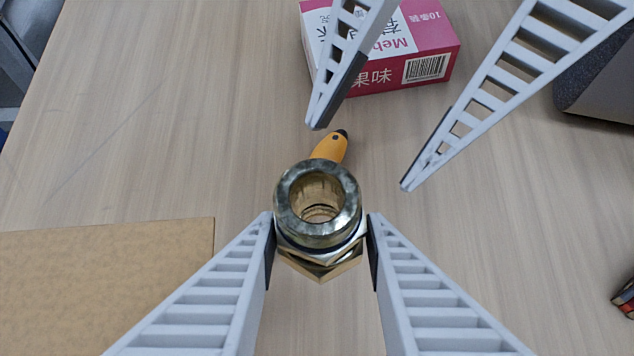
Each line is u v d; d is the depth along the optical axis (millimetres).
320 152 366
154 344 107
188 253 249
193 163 394
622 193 365
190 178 386
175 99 431
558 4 134
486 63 143
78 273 245
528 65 141
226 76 444
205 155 397
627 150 385
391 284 126
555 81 394
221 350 100
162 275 243
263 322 323
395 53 388
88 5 504
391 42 395
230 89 435
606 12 139
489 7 480
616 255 339
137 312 234
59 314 235
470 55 447
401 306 116
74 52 467
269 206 370
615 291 326
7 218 372
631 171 375
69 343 227
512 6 480
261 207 370
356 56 158
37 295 240
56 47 472
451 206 364
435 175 379
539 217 357
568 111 386
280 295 333
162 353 99
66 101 434
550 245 345
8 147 409
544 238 348
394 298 119
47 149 406
